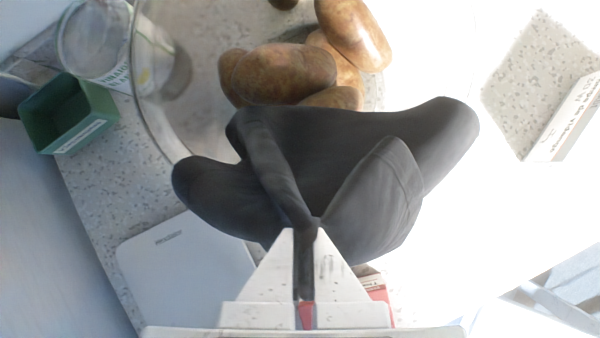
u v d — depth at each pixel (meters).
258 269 0.139
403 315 0.422
